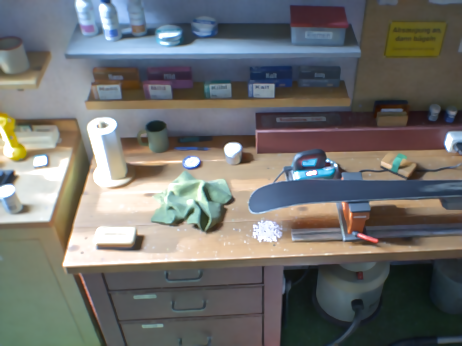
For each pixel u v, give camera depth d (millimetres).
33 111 1934
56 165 1850
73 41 1630
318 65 1913
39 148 1910
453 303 2489
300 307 2552
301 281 2663
